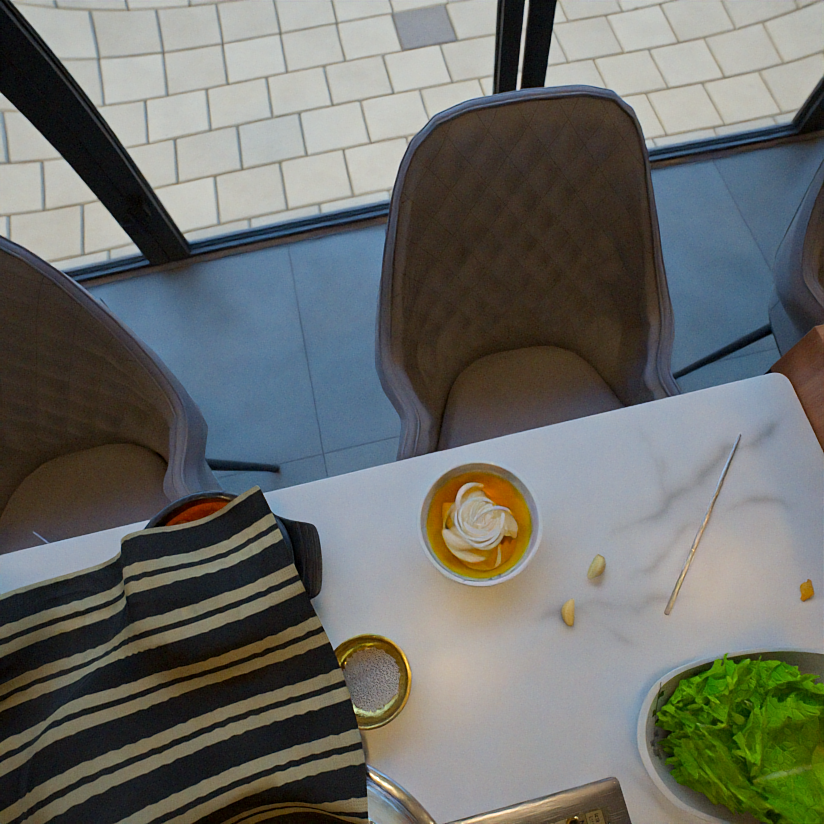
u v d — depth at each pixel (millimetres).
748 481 669
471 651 609
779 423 694
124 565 575
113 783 539
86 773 542
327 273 1642
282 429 1478
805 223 905
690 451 683
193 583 564
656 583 631
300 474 1435
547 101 677
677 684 569
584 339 1031
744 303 1590
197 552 586
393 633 616
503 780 566
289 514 663
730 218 1692
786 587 627
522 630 616
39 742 559
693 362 1529
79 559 647
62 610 621
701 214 1698
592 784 561
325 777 537
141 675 567
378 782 563
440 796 562
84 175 1316
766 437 688
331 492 671
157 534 583
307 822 569
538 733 581
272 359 1548
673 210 1704
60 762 545
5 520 939
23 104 1163
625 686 595
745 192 1726
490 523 628
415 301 882
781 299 995
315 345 1562
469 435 976
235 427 1481
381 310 866
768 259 1640
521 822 550
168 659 546
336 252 1667
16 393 841
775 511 656
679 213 1700
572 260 885
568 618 607
